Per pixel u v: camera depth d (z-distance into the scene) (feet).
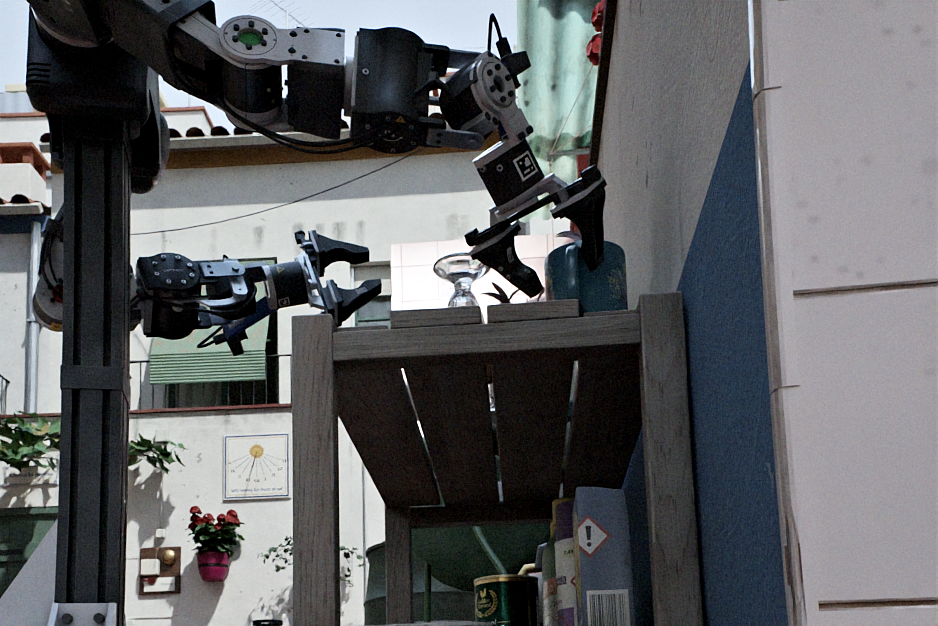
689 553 3.416
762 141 2.519
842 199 2.477
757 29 2.566
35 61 4.019
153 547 21.981
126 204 4.213
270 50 3.549
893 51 2.528
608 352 3.626
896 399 2.388
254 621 21.033
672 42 3.806
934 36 2.526
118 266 4.069
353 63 3.635
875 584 2.321
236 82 3.603
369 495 21.867
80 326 4.042
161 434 22.339
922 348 2.404
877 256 2.448
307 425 3.594
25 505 22.408
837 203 2.477
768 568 2.548
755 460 2.642
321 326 3.652
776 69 2.537
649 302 3.574
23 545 22.279
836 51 2.540
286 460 22.096
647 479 3.516
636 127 4.860
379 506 21.809
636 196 4.908
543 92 12.064
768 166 2.501
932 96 2.502
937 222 2.450
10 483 22.472
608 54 5.953
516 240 15.616
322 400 3.606
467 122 3.694
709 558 3.318
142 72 4.078
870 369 2.404
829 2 2.561
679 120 3.673
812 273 2.453
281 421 22.299
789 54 2.548
